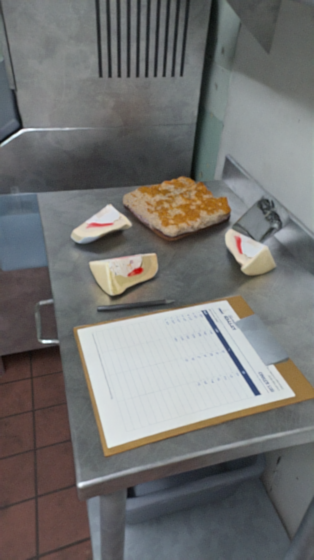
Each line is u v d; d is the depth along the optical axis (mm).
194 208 995
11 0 975
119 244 910
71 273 820
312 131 838
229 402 599
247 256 828
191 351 669
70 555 1249
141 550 1046
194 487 977
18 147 1151
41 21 1008
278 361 657
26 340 1577
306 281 840
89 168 1237
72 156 1203
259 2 888
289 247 917
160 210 967
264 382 631
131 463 530
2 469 1421
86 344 669
